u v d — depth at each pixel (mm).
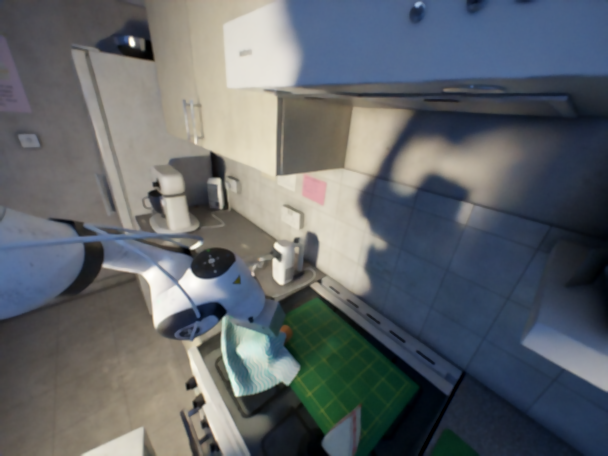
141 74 1317
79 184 1802
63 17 1463
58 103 1581
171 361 1613
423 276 764
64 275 258
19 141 1533
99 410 1331
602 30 151
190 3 845
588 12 154
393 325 879
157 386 1465
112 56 1218
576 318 287
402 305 851
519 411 645
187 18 893
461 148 609
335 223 1005
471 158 598
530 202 535
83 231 300
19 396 1362
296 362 702
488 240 607
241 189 1592
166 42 1115
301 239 1217
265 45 395
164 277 419
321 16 302
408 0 227
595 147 448
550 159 496
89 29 1549
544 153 500
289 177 1163
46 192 1702
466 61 206
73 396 1382
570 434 577
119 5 1595
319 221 1078
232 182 1594
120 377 1496
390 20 243
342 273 1047
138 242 398
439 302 745
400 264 817
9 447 1165
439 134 638
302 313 899
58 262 250
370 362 739
